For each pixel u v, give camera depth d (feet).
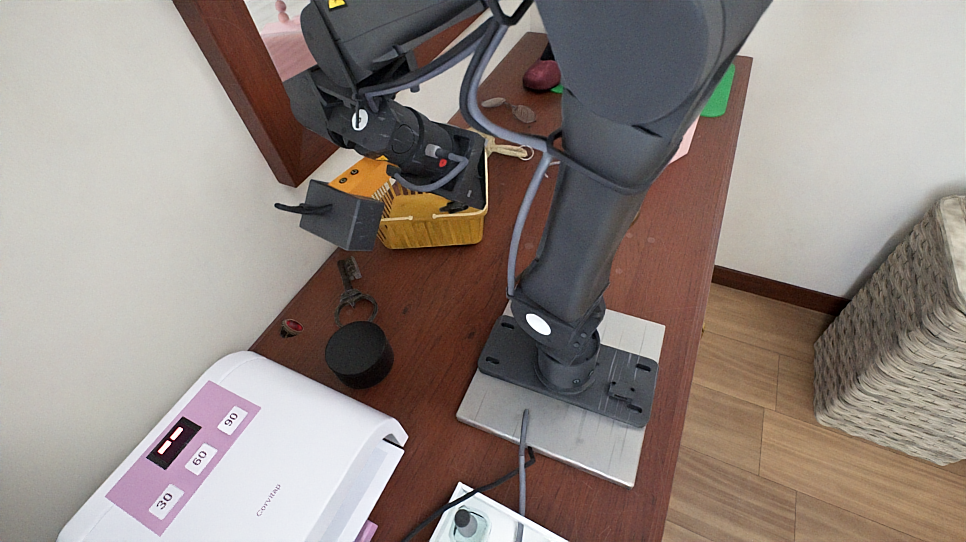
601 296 1.302
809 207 3.748
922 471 3.506
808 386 4.010
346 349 1.586
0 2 0.947
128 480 1.204
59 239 1.157
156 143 1.305
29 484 1.253
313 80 1.183
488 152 2.401
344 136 1.250
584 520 1.323
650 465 1.405
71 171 1.140
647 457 1.421
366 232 1.249
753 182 3.796
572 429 1.447
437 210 2.232
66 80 1.081
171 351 1.535
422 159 1.364
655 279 1.867
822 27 2.822
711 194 2.167
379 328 1.632
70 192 1.150
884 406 3.269
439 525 1.281
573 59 0.587
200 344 1.633
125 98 1.203
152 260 1.389
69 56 1.073
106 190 1.223
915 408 3.135
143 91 1.237
